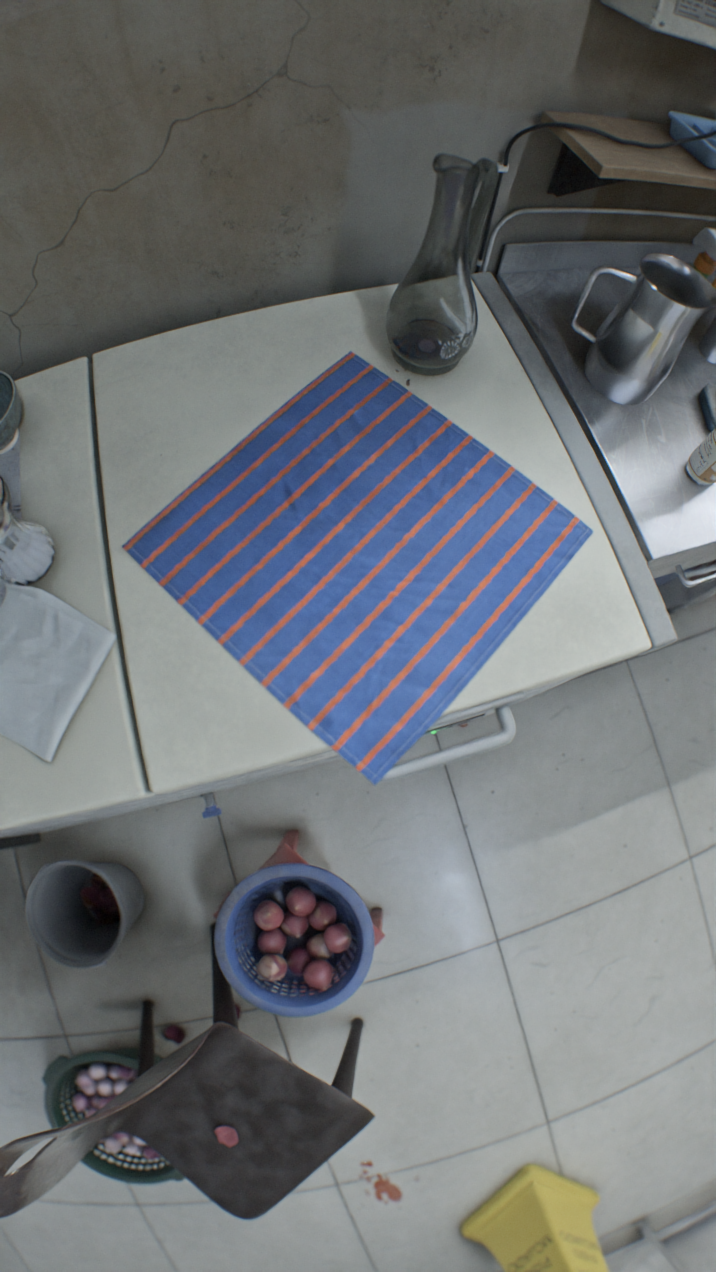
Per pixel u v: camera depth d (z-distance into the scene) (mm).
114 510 596
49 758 511
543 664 552
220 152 515
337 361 660
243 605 564
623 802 1329
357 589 571
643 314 586
